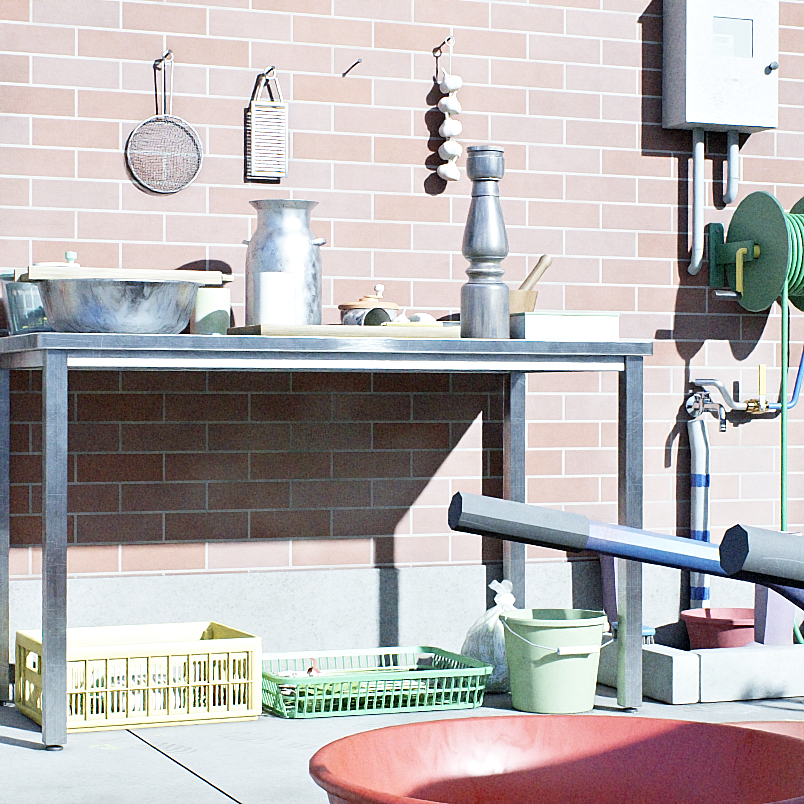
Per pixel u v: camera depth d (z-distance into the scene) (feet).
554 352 13.161
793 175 16.440
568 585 15.627
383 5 15.038
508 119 15.443
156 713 12.840
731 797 7.932
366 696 13.308
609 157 15.784
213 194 14.538
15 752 11.940
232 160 14.591
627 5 15.836
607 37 15.769
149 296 12.278
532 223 15.528
